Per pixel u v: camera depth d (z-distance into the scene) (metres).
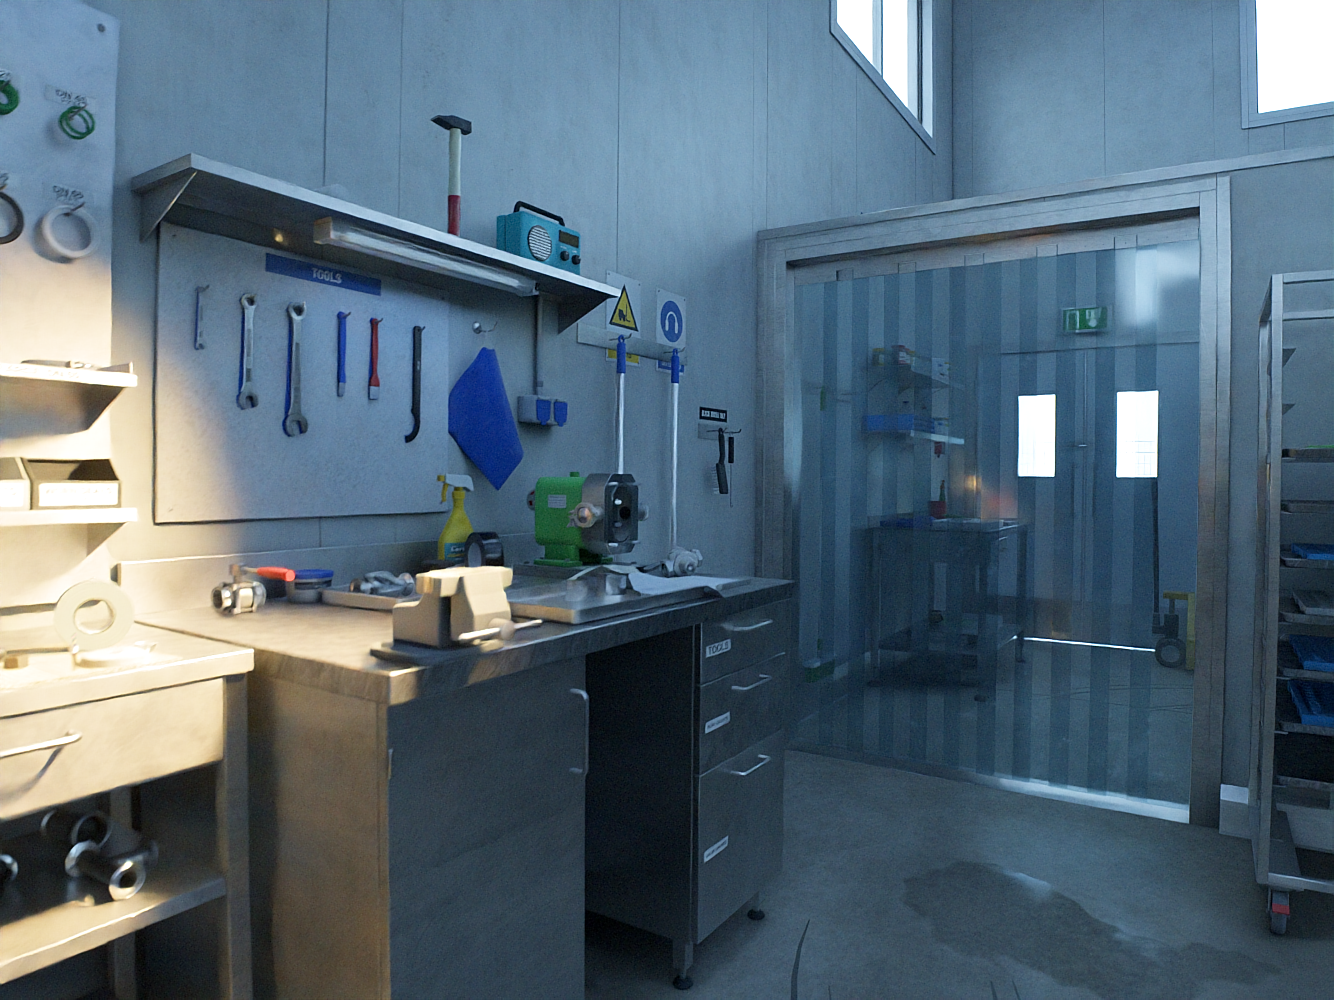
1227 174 2.767
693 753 1.866
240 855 1.259
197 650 1.251
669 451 3.137
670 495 3.147
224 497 1.707
